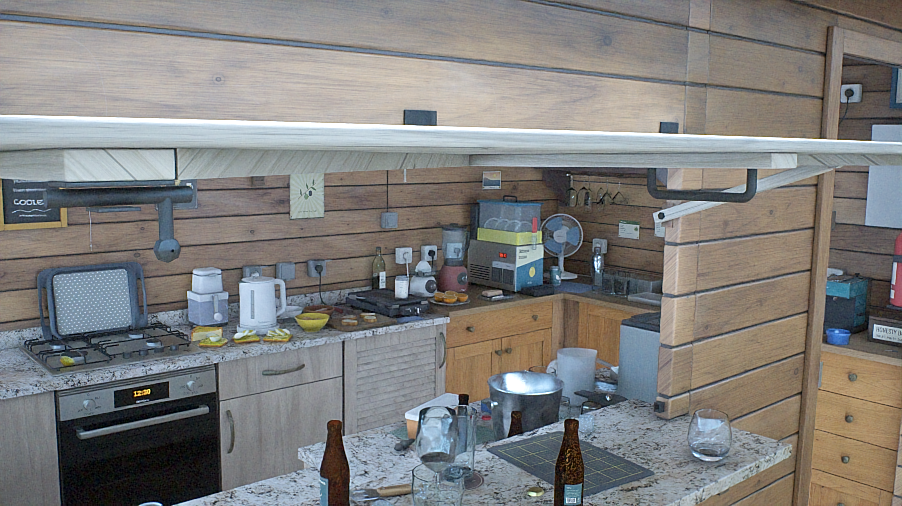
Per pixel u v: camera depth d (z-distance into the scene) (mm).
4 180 3189
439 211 4691
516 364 4439
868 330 3505
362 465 2084
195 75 1134
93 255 3454
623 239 4961
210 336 3390
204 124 460
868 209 3706
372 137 535
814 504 3585
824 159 1350
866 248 3871
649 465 1737
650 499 1569
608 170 4695
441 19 1408
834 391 3476
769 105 2168
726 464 1746
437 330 3990
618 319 4332
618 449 1827
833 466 3501
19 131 397
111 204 453
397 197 4482
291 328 3694
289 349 3431
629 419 2029
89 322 3430
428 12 1388
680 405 2042
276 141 490
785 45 2197
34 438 2816
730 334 2166
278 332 3471
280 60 1217
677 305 1982
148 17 1082
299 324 3632
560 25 1604
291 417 3498
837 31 2341
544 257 5319
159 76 1102
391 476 1663
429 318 3949
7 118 394
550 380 2192
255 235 3945
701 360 2082
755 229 2190
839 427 3470
